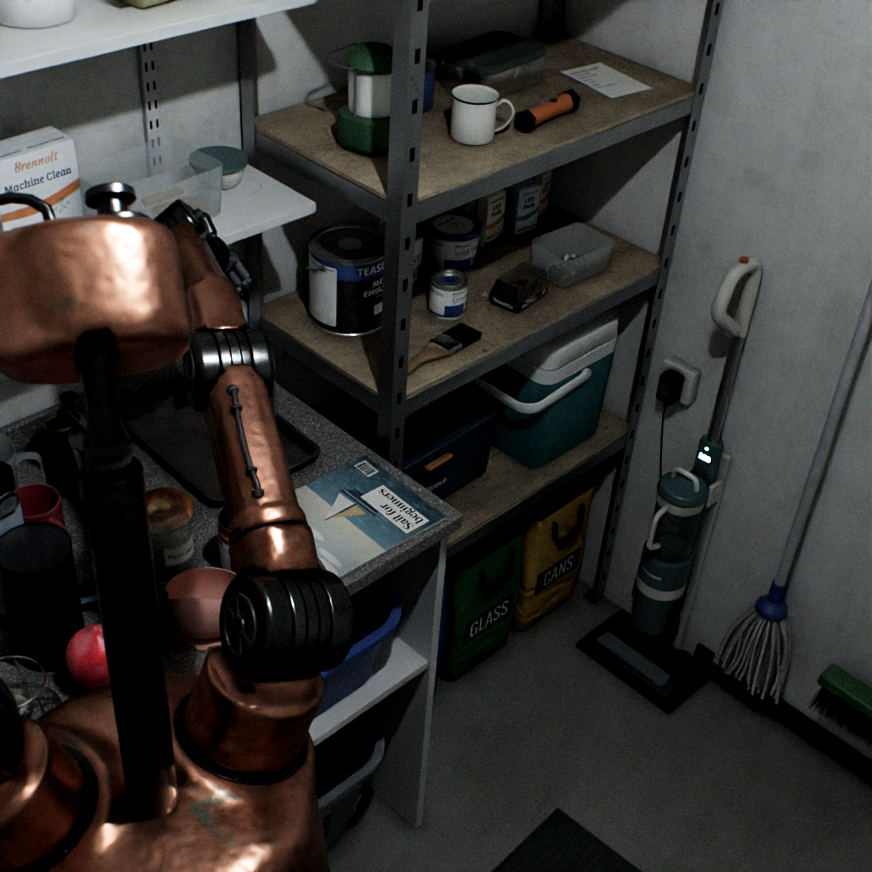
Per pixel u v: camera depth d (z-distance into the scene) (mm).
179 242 1563
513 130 2148
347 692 2207
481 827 2626
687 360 2684
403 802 2606
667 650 2993
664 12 2375
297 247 2375
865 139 2181
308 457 2113
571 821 2648
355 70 1946
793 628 2774
